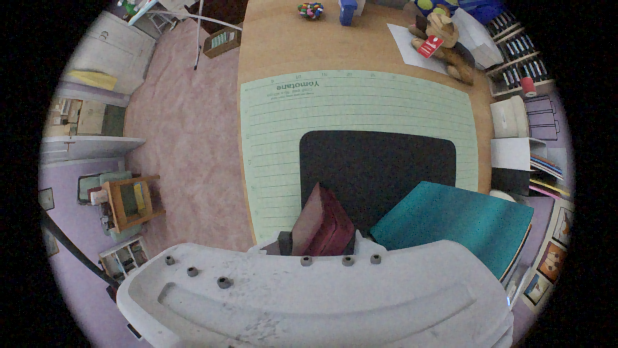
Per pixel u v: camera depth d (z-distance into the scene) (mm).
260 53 242
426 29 147
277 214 285
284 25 227
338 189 270
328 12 214
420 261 59
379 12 200
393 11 193
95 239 493
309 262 69
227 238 1134
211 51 813
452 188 169
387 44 221
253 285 55
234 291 50
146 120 1026
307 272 65
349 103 249
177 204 1126
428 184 231
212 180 1069
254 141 268
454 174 250
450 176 252
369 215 274
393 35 214
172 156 1063
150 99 988
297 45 236
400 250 73
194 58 913
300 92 251
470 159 243
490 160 237
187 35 853
